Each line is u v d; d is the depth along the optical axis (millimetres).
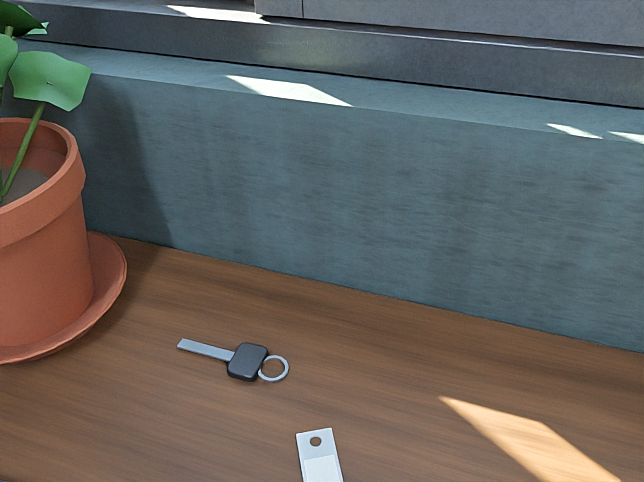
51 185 324
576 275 359
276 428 336
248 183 405
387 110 331
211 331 398
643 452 317
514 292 385
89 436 336
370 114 336
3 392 363
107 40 417
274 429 336
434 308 409
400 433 331
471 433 330
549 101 334
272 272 445
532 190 331
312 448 323
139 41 408
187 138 398
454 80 346
